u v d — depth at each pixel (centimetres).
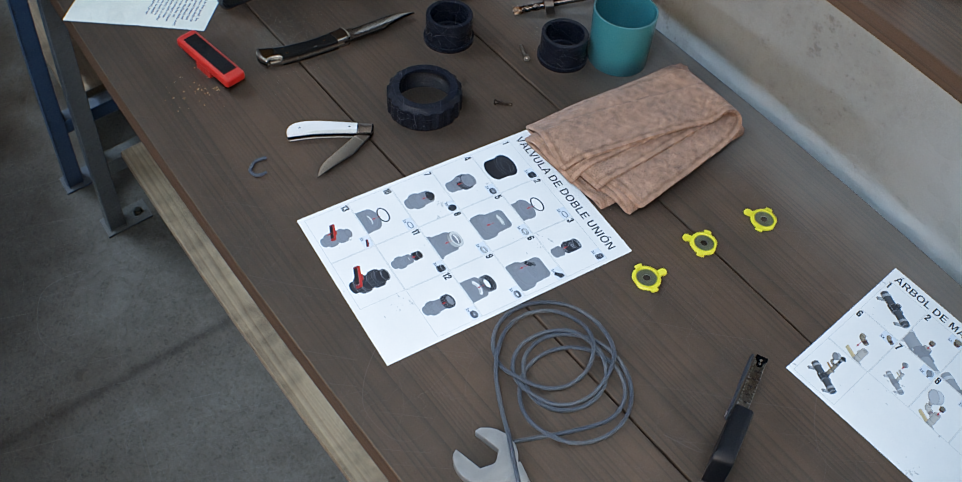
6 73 237.0
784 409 98.2
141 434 180.6
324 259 104.1
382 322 99.9
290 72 121.3
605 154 113.7
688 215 113.0
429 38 125.8
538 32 130.4
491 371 97.8
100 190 198.7
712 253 109.7
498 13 132.1
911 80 106.0
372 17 129.3
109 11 126.0
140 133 115.0
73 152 208.7
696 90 121.2
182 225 185.0
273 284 101.5
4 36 245.9
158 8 127.0
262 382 190.7
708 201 114.6
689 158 115.9
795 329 104.9
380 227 107.4
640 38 121.7
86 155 190.1
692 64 129.6
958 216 109.3
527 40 129.2
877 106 111.8
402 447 91.7
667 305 104.8
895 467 95.1
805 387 100.1
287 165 111.7
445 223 108.7
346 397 94.3
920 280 110.6
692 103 120.1
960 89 75.7
